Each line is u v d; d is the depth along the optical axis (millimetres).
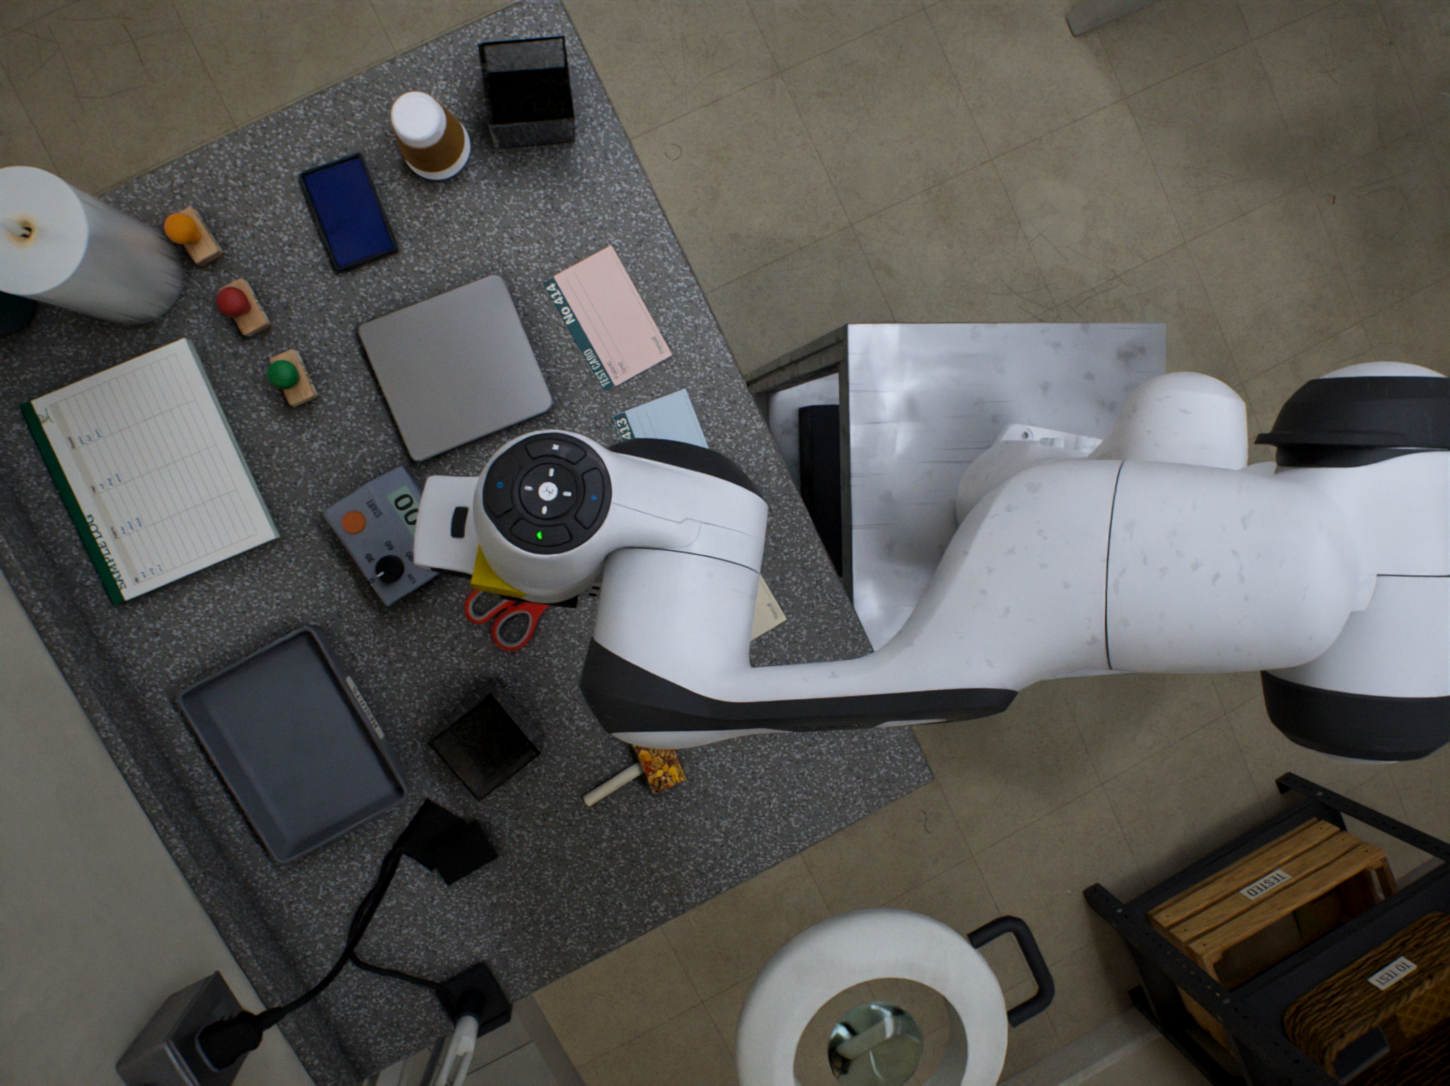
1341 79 2066
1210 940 1856
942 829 2092
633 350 1066
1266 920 1839
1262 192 2063
